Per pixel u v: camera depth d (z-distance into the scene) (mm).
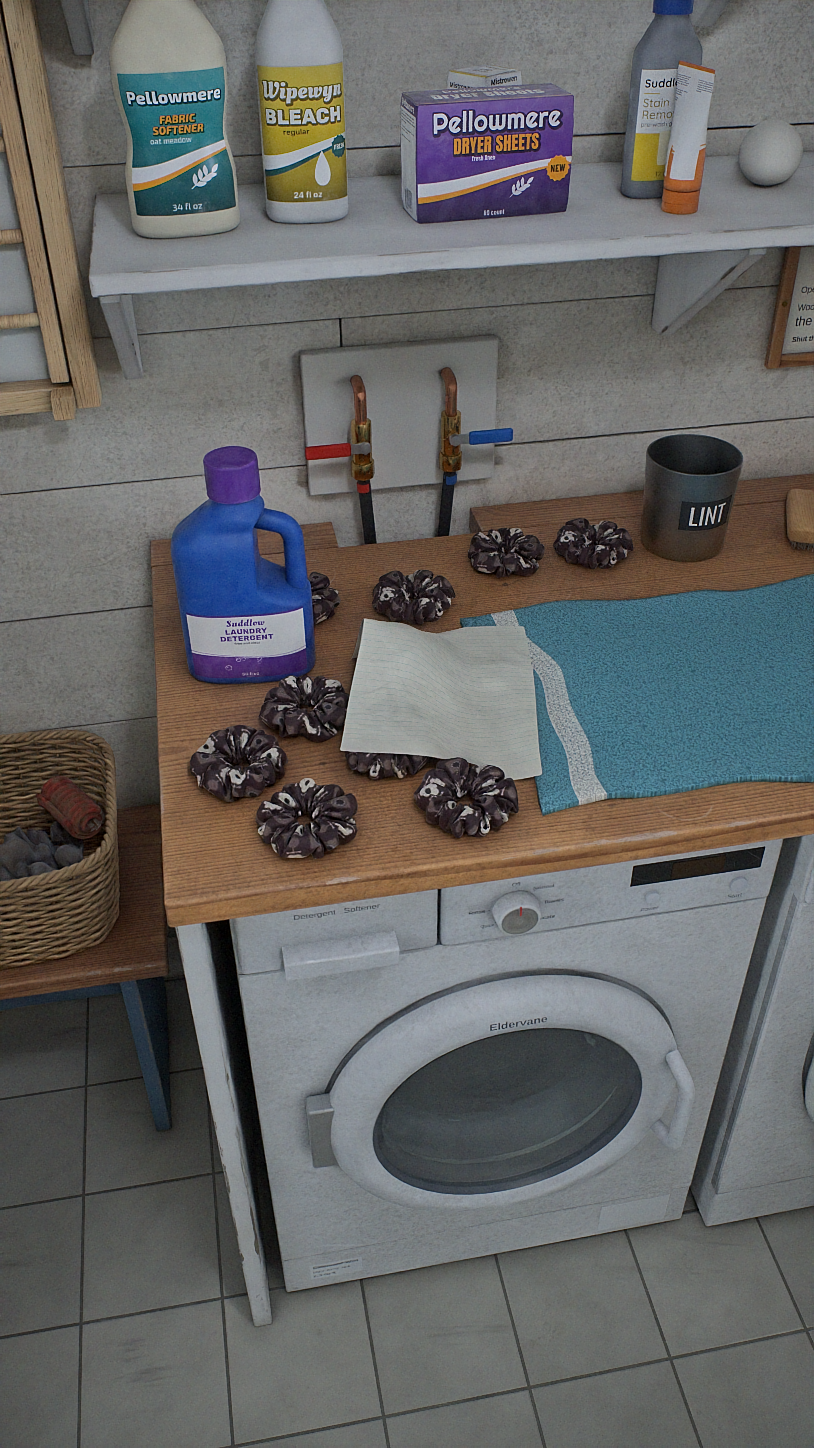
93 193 1357
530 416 1632
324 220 1241
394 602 1446
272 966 1248
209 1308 1697
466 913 1252
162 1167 1875
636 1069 1433
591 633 1432
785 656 1388
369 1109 1366
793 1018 1457
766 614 1459
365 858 1143
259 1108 1406
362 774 1241
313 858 1144
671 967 1381
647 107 1241
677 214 1253
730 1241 1763
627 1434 1556
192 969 1190
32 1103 1970
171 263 1146
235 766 1207
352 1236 1626
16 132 1267
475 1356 1639
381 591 1472
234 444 1577
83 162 1336
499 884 1233
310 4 1127
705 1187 1742
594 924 1308
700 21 1323
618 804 1198
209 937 1274
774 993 1421
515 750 1260
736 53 1389
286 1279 1671
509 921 1239
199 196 1188
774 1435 1551
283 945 1231
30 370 1455
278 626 1321
